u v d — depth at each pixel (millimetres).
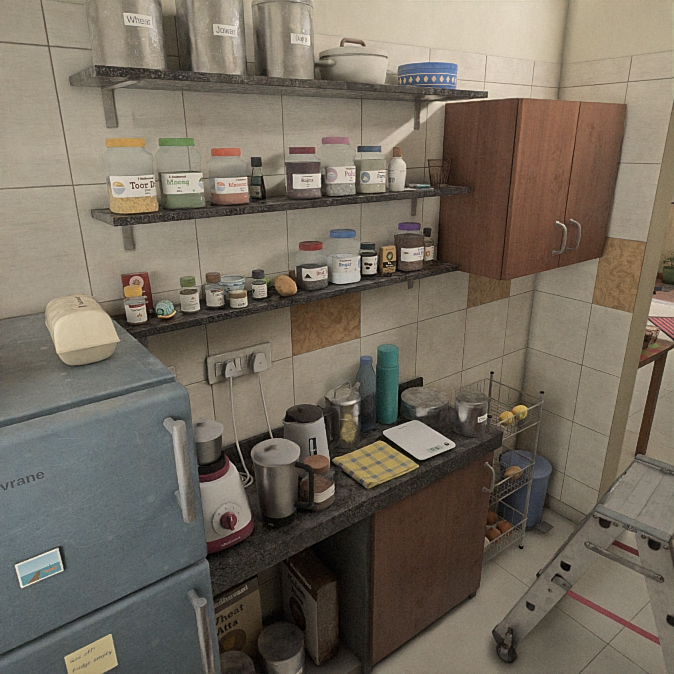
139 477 888
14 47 1154
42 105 1213
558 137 1852
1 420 797
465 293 2301
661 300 6393
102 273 1389
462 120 1892
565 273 2460
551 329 2581
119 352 1044
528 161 1789
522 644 2061
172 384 913
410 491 1723
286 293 1564
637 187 2132
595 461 2542
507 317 2539
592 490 2588
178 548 973
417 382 2241
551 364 2623
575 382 2538
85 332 958
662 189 2107
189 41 1221
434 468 1768
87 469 830
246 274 1642
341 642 2009
